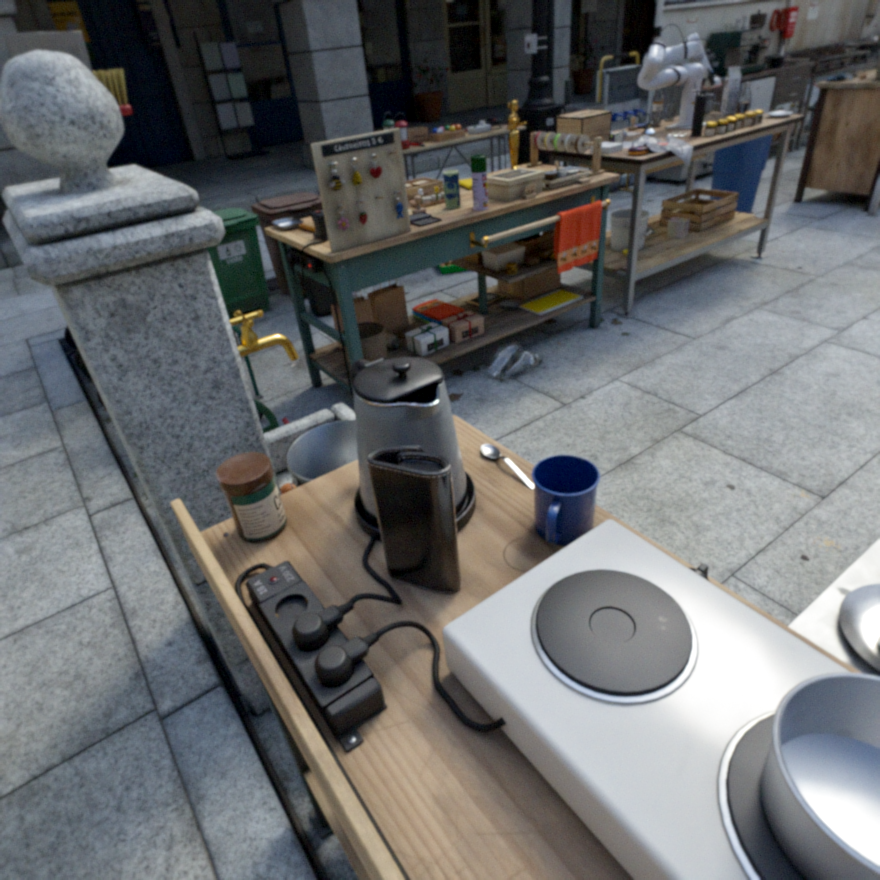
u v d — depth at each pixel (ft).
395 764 1.911
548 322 11.463
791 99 20.822
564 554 2.265
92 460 8.215
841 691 1.498
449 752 1.928
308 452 5.142
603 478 7.460
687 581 2.107
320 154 6.782
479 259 10.272
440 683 2.105
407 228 7.834
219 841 4.084
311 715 2.049
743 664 1.825
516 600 2.103
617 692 1.752
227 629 4.564
